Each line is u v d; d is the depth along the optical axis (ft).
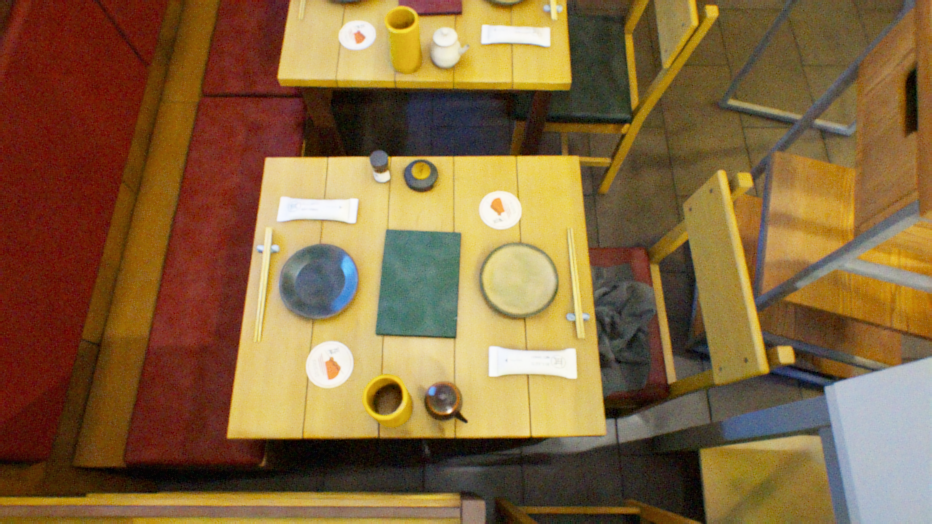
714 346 3.486
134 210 4.829
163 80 5.326
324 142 5.066
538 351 3.338
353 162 3.871
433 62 4.194
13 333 3.339
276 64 5.262
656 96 4.762
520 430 3.211
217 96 5.193
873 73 3.552
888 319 4.226
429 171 3.731
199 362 4.217
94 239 4.079
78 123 3.903
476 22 4.339
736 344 3.264
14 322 3.346
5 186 3.276
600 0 7.484
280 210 3.709
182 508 2.610
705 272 3.611
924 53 3.108
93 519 2.737
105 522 2.732
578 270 3.576
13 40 3.341
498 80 4.133
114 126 4.312
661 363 4.202
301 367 3.344
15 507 2.611
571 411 3.250
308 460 5.329
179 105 5.235
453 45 3.979
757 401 5.536
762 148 6.625
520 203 3.754
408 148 6.621
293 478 5.269
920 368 2.187
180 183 4.927
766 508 4.462
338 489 5.234
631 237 6.195
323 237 3.660
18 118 3.371
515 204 3.744
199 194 4.748
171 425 4.047
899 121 3.171
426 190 3.762
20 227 3.389
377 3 4.410
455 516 2.599
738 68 7.064
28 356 3.456
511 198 3.761
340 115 6.795
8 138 3.297
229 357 4.231
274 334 3.419
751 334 3.132
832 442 2.759
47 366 3.616
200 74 5.369
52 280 3.658
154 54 4.889
